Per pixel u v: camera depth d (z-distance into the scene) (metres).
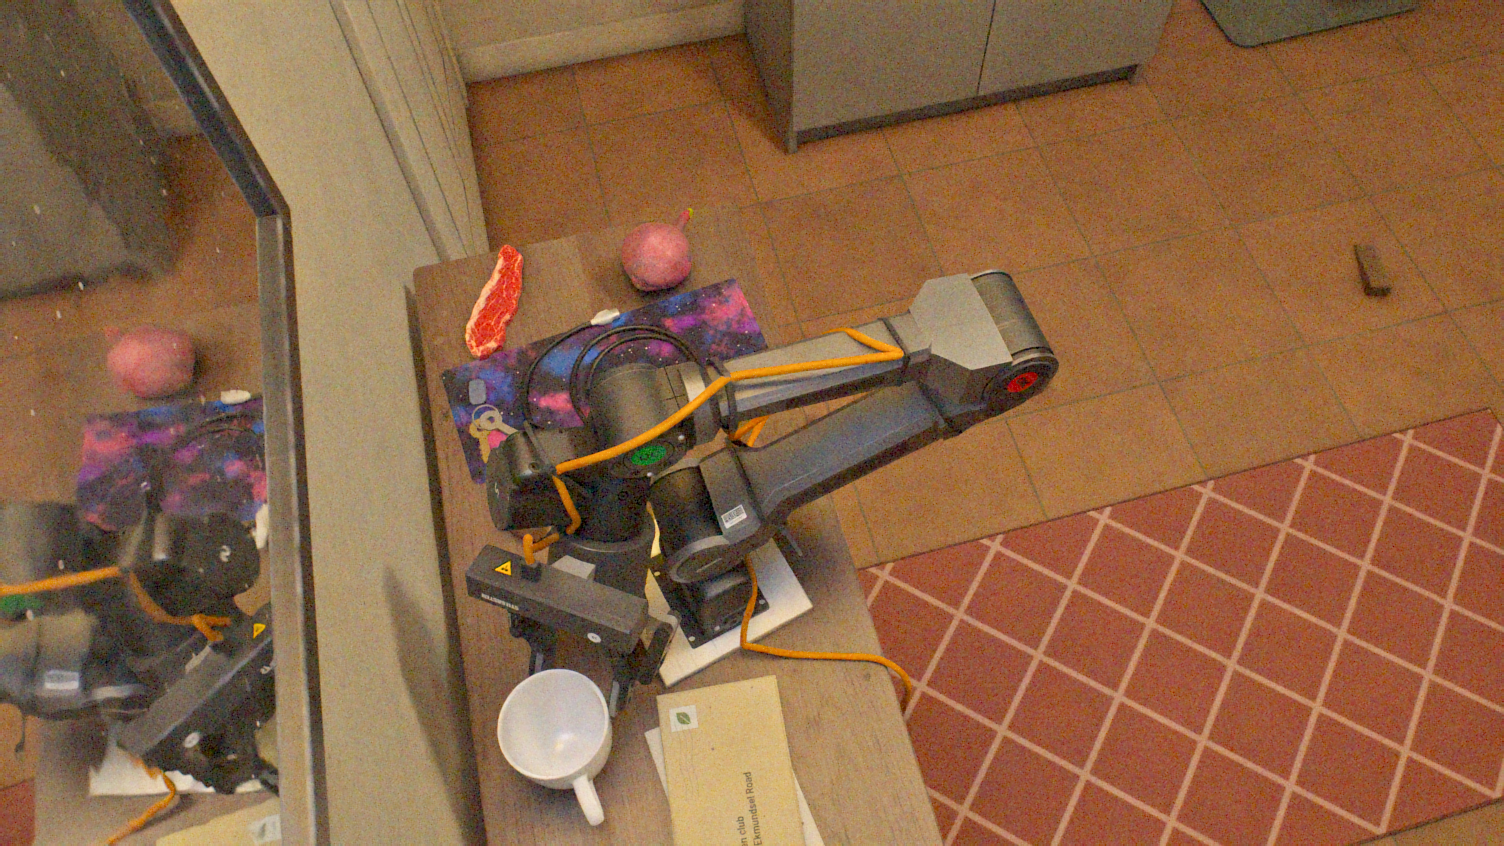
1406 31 2.553
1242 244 2.237
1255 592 1.858
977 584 1.862
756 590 0.955
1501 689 1.777
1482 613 1.841
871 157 2.349
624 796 0.921
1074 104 2.430
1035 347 0.781
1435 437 2.009
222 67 0.730
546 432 0.745
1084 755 1.721
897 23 2.100
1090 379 2.074
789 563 1.026
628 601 0.753
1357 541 1.905
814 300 2.162
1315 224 2.264
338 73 1.119
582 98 2.431
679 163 2.337
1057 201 2.291
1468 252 2.230
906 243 2.234
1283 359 2.099
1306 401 2.053
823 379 0.749
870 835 0.907
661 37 2.485
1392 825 1.672
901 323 0.773
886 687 0.969
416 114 1.578
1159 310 2.154
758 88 2.449
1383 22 2.568
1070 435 2.014
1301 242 2.241
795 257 2.214
